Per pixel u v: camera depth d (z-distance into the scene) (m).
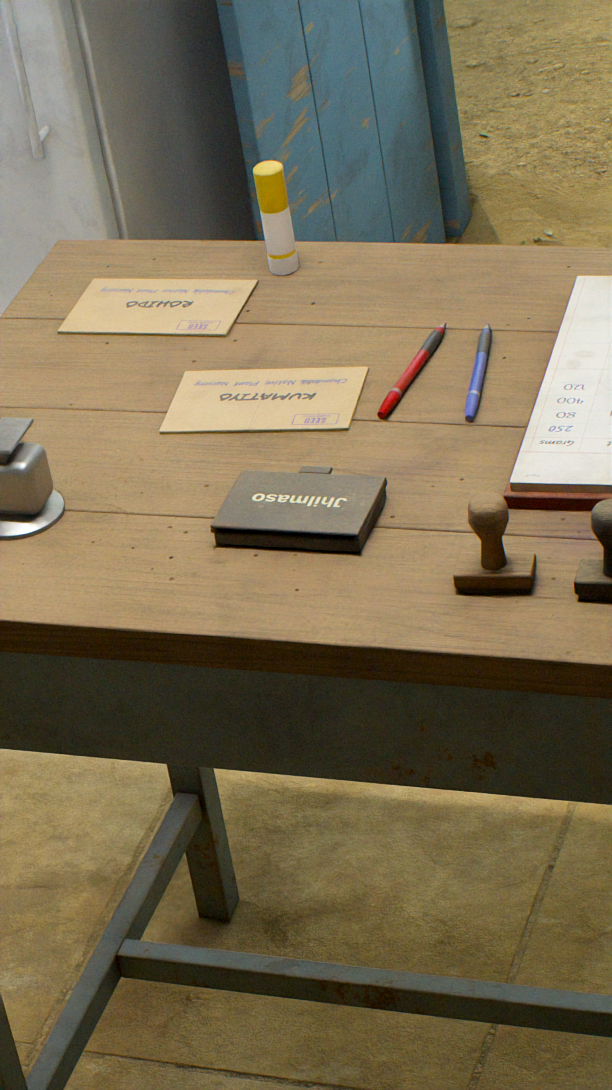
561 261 2.148
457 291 2.142
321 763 1.911
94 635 1.874
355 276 2.196
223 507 1.921
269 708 1.898
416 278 2.173
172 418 2.066
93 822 2.919
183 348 2.157
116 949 2.487
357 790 2.869
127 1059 2.615
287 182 3.328
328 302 2.170
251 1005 2.637
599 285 2.065
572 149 3.970
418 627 1.788
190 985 2.469
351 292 2.176
